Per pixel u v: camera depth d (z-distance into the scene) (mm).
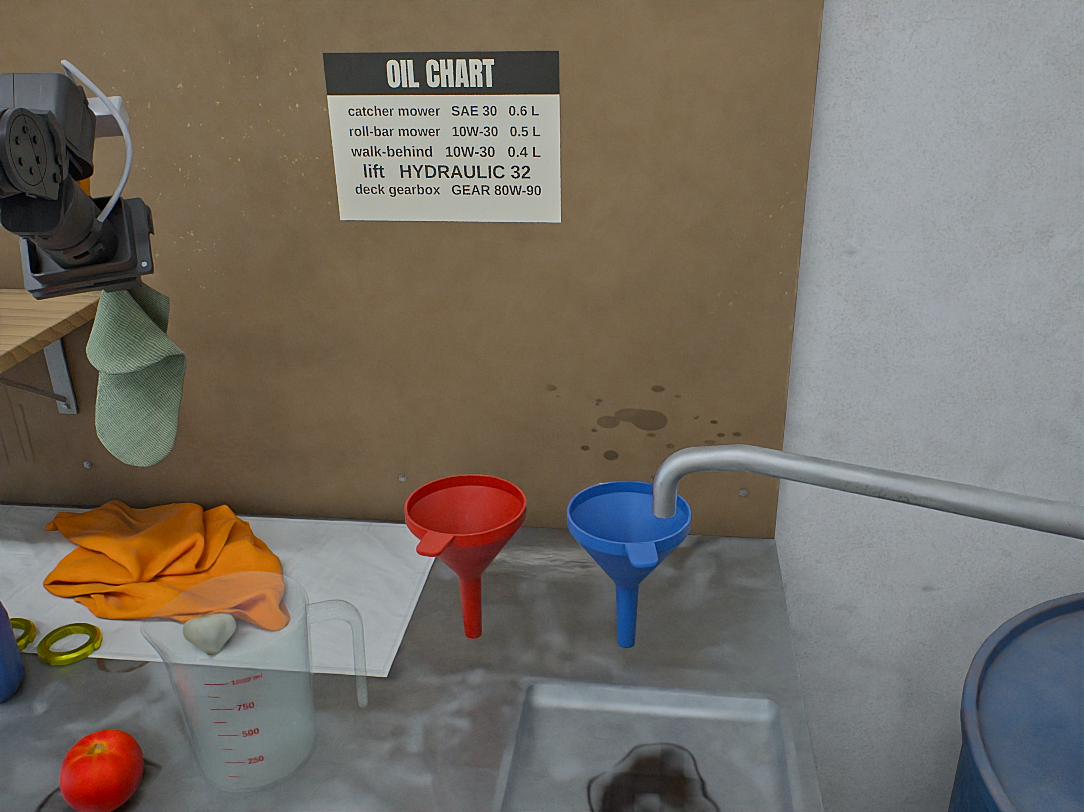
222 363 1131
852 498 1128
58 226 733
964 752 922
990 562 1141
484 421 1122
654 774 800
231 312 1103
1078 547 1119
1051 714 913
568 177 994
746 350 1048
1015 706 924
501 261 1040
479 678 921
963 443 1084
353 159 1013
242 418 1159
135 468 1207
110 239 820
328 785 803
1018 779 842
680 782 792
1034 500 598
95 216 788
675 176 981
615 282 1034
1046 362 1035
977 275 1006
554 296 1049
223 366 1133
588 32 935
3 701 896
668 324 1047
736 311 1032
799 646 1222
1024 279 1001
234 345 1120
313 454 1167
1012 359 1038
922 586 1165
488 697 897
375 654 953
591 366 1077
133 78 1006
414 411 1127
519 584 1062
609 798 777
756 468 629
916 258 1006
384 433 1144
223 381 1141
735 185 978
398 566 1095
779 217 985
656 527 906
